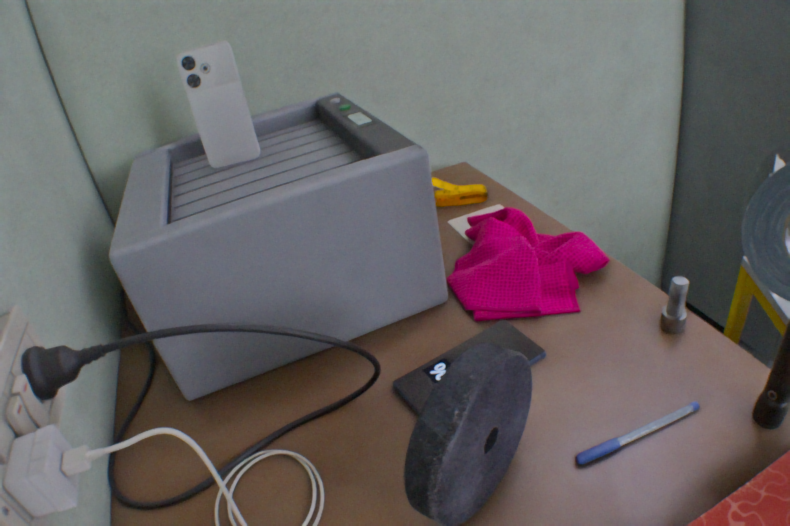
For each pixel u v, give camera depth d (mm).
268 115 800
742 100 1114
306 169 646
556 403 509
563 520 401
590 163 1271
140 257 483
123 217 547
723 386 482
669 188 1445
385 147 581
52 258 556
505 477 447
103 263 754
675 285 533
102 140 804
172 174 714
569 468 443
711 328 553
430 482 342
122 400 603
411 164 558
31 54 649
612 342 566
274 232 531
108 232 836
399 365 592
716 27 1102
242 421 551
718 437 434
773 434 420
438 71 998
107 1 709
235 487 477
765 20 967
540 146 1183
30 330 358
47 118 667
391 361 599
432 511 354
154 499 472
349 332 630
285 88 896
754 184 361
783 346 386
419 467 346
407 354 605
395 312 645
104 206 858
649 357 536
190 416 567
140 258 483
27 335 351
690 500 389
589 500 412
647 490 408
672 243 1531
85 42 722
